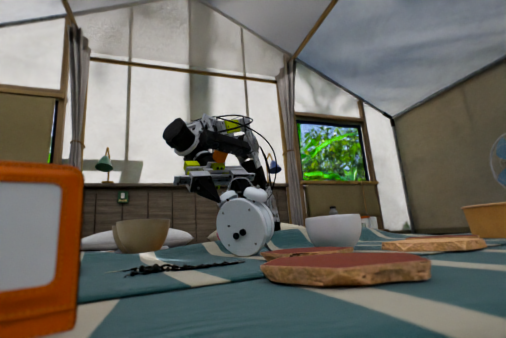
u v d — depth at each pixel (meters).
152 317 0.134
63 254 0.123
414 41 2.123
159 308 0.153
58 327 0.120
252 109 2.426
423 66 2.283
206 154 0.634
